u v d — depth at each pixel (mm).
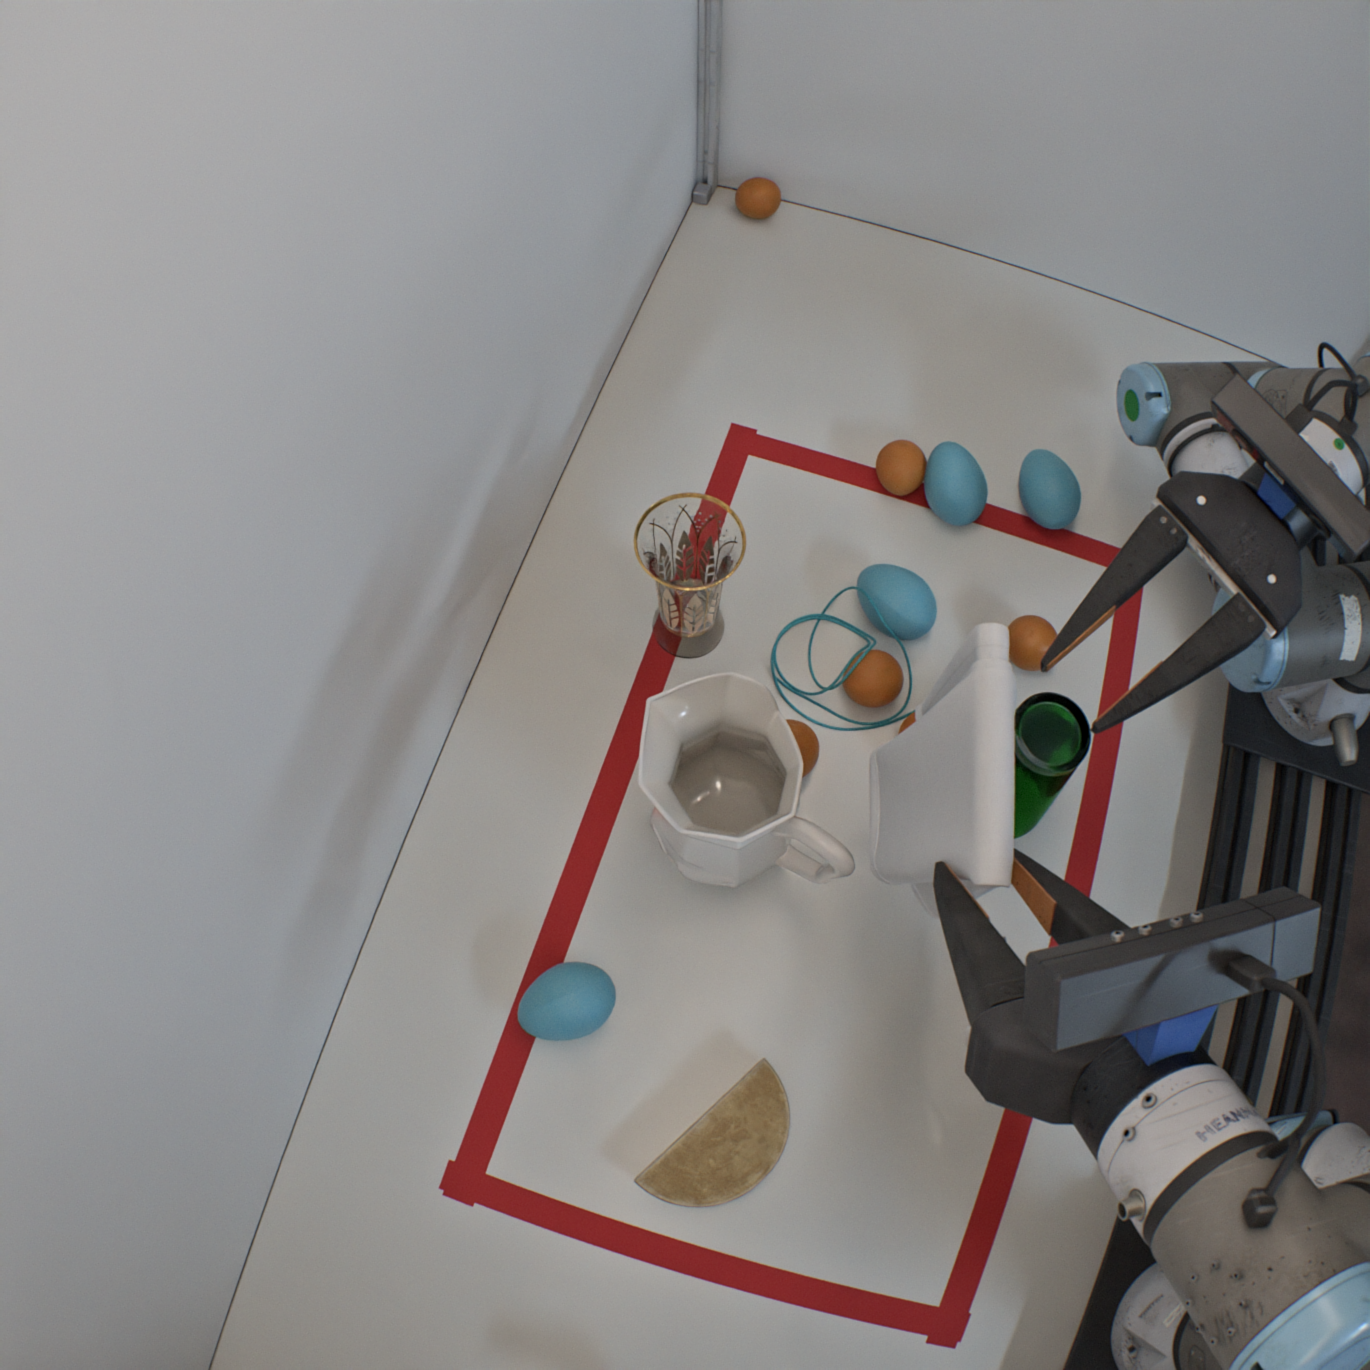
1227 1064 798
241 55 371
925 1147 799
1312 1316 245
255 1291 758
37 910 422
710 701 776
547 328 862
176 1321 650
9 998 410
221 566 507
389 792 840
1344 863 841
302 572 594
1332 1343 235
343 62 443
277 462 529
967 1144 798
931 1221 775
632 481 1033
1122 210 1001
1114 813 899
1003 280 1129
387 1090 827
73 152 306
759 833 746
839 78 988
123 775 470
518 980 861
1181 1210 312
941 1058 827
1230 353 1094
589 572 997
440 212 605
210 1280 702
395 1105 822
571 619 980
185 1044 595
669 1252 774
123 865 488
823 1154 801
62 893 439
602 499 1026
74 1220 492
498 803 918
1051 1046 345
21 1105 430
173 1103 594
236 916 628
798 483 1029
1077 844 890
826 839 748
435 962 867
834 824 904
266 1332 744
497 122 630
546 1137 812
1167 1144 334
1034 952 363
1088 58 848
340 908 802
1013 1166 789
